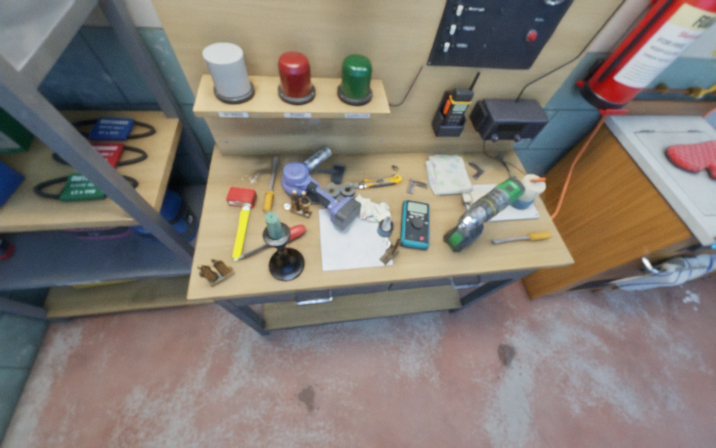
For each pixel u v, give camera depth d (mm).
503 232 864
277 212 806
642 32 769
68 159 497
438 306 1415
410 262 775
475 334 1523
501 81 780
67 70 765
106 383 1228
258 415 1234
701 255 1124
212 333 1376
